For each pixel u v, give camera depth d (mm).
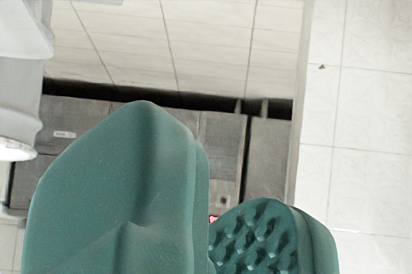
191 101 6647
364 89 3789
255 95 6197
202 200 134
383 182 3739
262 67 5391
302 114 3777
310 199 3733
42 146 6244
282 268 145
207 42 4965
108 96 6803
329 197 3733
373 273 3692
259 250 152
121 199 130
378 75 3796
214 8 4336
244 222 158
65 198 141
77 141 149
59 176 146
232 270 153
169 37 4947
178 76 5875
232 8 4305
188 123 6254
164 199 128
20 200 6198
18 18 817
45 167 6225
